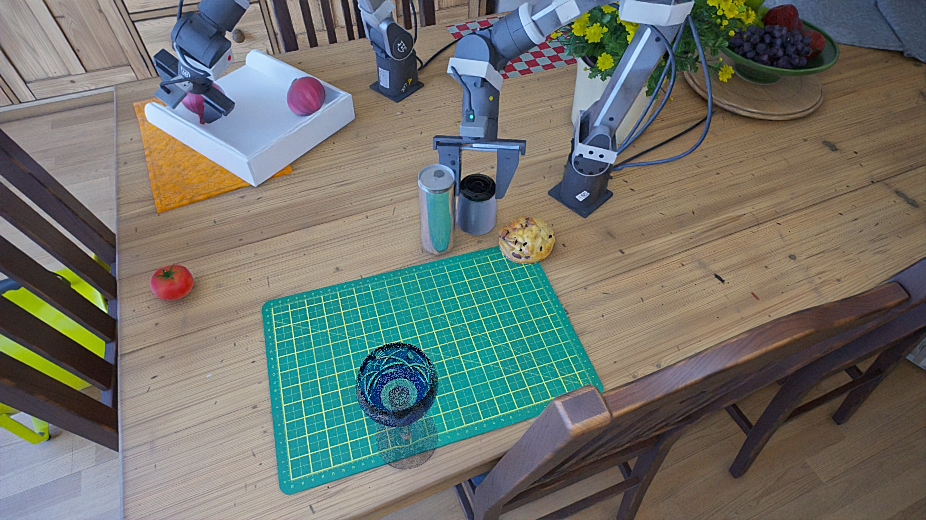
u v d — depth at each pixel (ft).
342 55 4.184
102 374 2.920
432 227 2.739
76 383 4.284
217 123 3.521
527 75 4.078
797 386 3.652
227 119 3.552
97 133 7.318
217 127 3.494
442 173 2.690
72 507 4.340
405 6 4.629
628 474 4.042
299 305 2.687
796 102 3.803
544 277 2.842
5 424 4.214
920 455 4.806
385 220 3.085
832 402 5.108
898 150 3.626
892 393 5.185
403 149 3.488
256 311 2.669
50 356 2.588
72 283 4.192
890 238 3.106
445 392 2.413
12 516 4.285
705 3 2.793
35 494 4.394
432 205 2.610
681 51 3.109
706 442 4.827
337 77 3.990
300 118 3.587
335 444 2.251
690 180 3.375
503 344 2.578
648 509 4.453
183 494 2.119
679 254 2.984
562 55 4.270
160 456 2.209
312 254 2.910
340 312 2.667
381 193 3.224
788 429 4.926
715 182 3.370
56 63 7.160
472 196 2.798
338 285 2.772
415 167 3.380
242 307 2.681
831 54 3.737
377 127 3.626
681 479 4.615
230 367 2.472
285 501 2.113
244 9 2.801
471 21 4.576
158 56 3.100
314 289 2.763
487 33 2.510
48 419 2.493
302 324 2.617
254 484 2.150
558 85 4.005
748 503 4.505
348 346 2.547
